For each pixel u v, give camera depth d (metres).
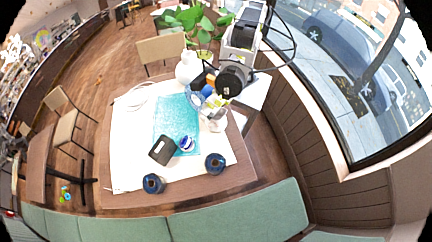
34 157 0.366
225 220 0.612
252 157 1.246
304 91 0.893
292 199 0.655
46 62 1.325
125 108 0.564
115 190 0.378
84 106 1.509
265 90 0.698
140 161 0.455
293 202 0.646
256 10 0.265
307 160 0.941
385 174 0.244
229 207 0.645
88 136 1.278
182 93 0.599
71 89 1.755
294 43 0.293
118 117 0.541
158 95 0.593
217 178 0.442
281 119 1.219
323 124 0.759
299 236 0.615
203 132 0.517
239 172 0.453
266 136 1.348
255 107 0.640
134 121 0.532
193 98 0.514
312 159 0.879
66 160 1.089
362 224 0.327
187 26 1.000
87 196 0.946
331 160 0.652
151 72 1.782
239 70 0.263
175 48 0.911
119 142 0.485
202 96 0.445
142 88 0.613
